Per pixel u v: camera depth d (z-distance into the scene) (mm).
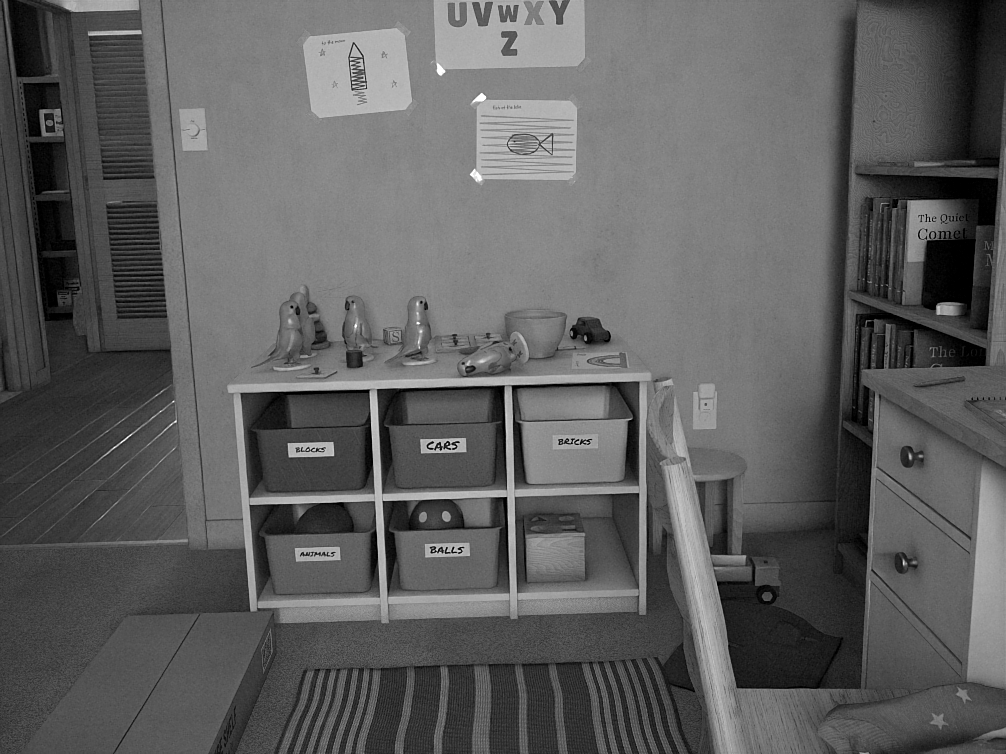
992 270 1926
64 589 2893
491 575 2644
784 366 3108
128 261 6493
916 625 1667
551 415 2938
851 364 2744
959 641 1519
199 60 2893
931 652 1618
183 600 2799
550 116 2945
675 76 2931
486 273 3031
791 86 2944
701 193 2999
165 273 3002
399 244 3008
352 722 2154
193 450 3104
